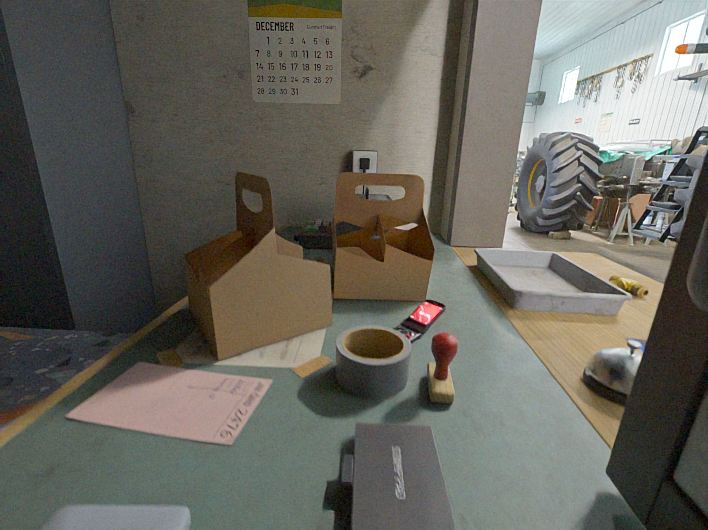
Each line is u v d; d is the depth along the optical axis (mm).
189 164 1341
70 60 1052
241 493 295
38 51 953
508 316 647
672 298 250
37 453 327
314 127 1273
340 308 657
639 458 273
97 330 1207
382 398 417
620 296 639
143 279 1435
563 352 531
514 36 962
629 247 5375
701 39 8112
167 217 1409
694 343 231
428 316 586
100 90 1169
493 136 1041
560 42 13496
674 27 8986
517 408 407
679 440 241
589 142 5408
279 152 1307
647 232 3685
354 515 264
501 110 1019
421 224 741
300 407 397
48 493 290
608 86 11364
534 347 542
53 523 252
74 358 764
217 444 344
